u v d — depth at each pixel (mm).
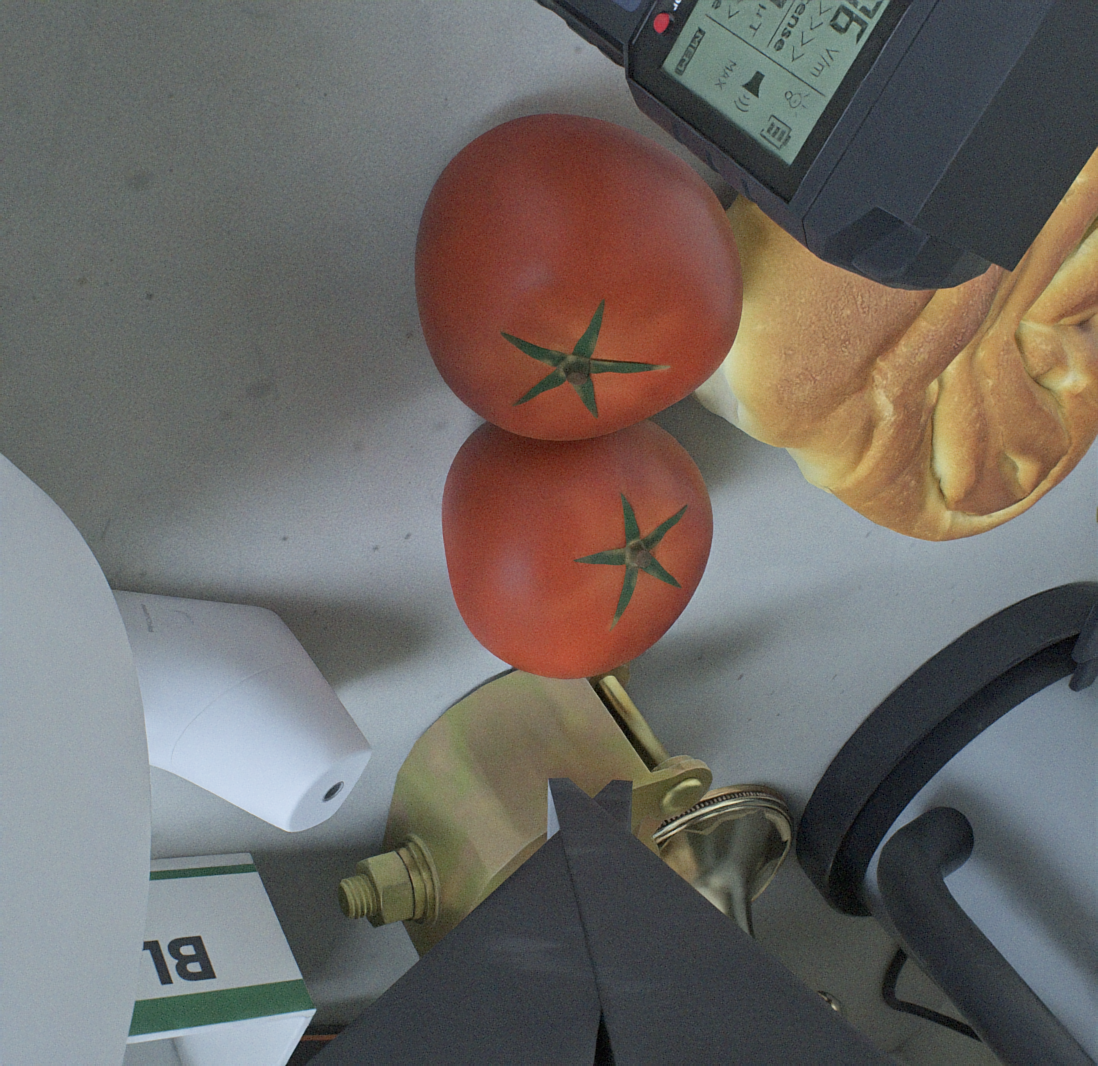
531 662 294
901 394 308
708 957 73
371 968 454
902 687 503
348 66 240
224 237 251
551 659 292
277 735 293
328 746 297
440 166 264
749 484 380
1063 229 304
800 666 461
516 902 79
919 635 489
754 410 313
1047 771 476
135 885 142
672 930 76
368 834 401
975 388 322
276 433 287
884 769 498
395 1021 66
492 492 283
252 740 292
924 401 315
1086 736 481
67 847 133
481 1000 69
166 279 250
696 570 302
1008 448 339
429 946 380
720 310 244
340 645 341
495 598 286
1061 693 493
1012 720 490
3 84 212
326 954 434
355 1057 63
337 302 273
